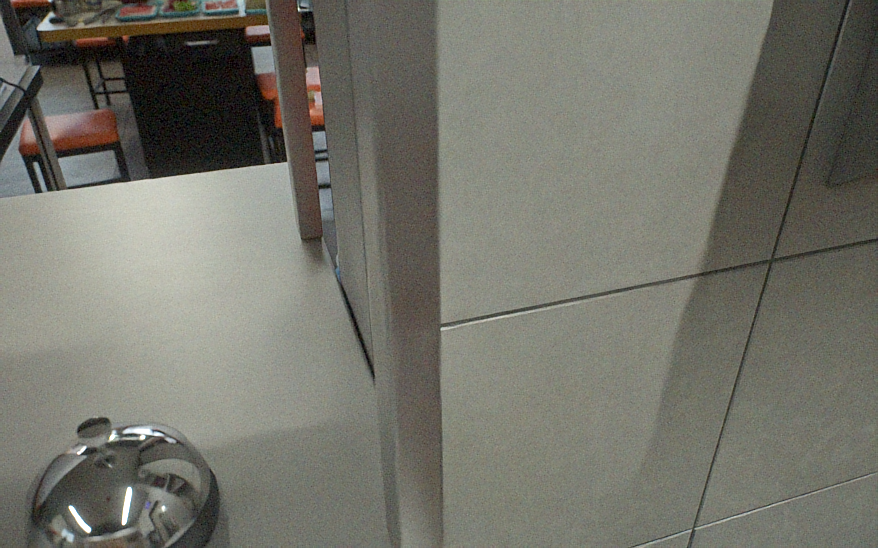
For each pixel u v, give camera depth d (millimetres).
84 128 2386
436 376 246
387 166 198
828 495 702
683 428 564
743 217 462
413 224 210
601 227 428
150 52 2894
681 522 639
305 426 384
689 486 612
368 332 428
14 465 362
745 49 394
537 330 457
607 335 480
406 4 176
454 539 545
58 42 4973
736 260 481
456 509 527
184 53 2873
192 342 451
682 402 546
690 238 457
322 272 525
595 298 459
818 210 481
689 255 465
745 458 617
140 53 2836
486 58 348
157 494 296
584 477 557
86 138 2342
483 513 540
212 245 564
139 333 461
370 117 192
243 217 607
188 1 2602
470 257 409
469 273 415
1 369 430
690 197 438
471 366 455
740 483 636
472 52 345
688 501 624
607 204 420
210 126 2946
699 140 417
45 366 432
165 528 295
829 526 739
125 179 2463
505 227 406
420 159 200
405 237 212
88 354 442
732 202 452
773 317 526
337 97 387
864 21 410
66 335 460
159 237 576
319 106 2564
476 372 459
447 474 503
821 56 413
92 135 2352
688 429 567
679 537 652
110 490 289
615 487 577
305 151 531
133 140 3533
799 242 492
